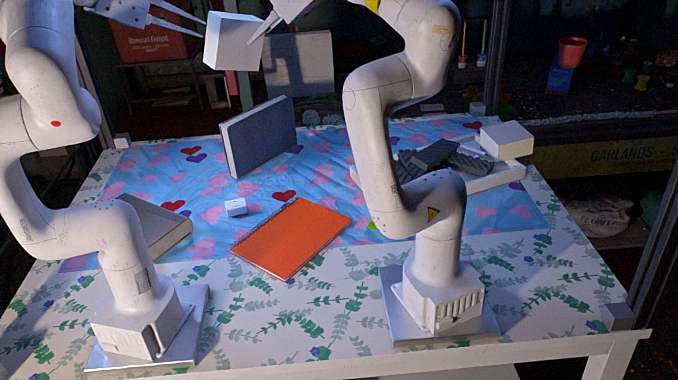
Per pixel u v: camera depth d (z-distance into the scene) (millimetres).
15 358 968
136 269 876
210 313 1029
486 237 1164
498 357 963
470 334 925
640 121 1896
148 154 1582
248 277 1108
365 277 1085
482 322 944
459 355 937
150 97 4265
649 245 854
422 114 2101
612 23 3775
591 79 2274
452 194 825
